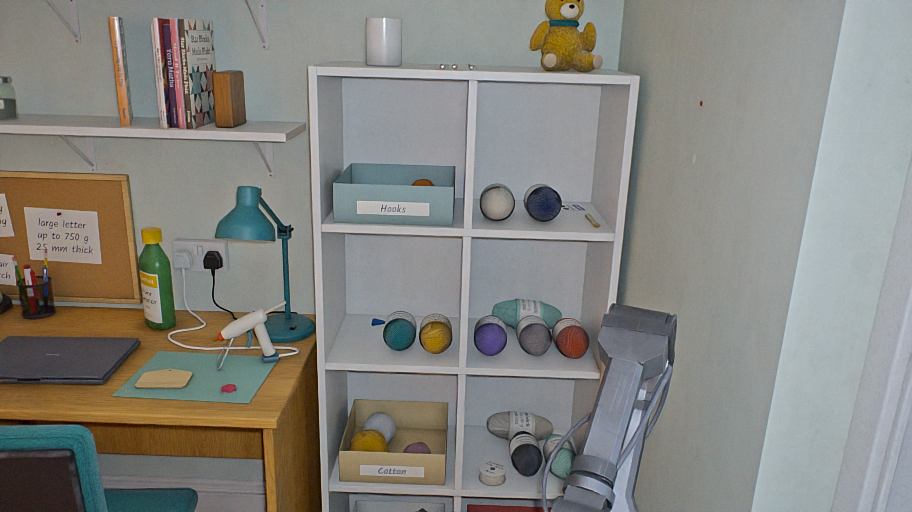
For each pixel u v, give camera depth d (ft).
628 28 5.620
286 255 6.090
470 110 4.962
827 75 2.524
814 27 2.629
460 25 5.887
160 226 6.471
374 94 5.963
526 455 5.987
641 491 4.791
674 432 4.124
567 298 6.479
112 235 6.455
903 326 2.581
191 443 6.831
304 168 6.280
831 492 3.003
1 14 5.939
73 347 5.615
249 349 5.833
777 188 2.891
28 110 6.177
